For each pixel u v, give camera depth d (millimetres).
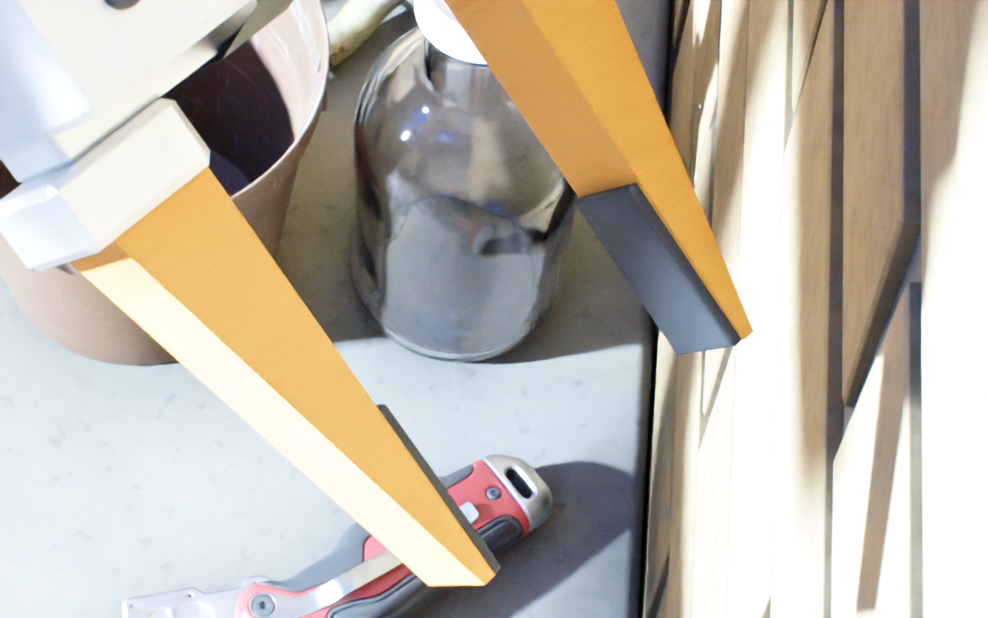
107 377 914
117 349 902
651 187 439
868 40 501
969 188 388
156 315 406
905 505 419
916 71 459
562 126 444
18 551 881
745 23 746
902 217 444
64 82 369
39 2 368
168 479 897
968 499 367
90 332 891
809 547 511
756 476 612
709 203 799
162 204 396
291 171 854
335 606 856
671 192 440
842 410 511
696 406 768
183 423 908
